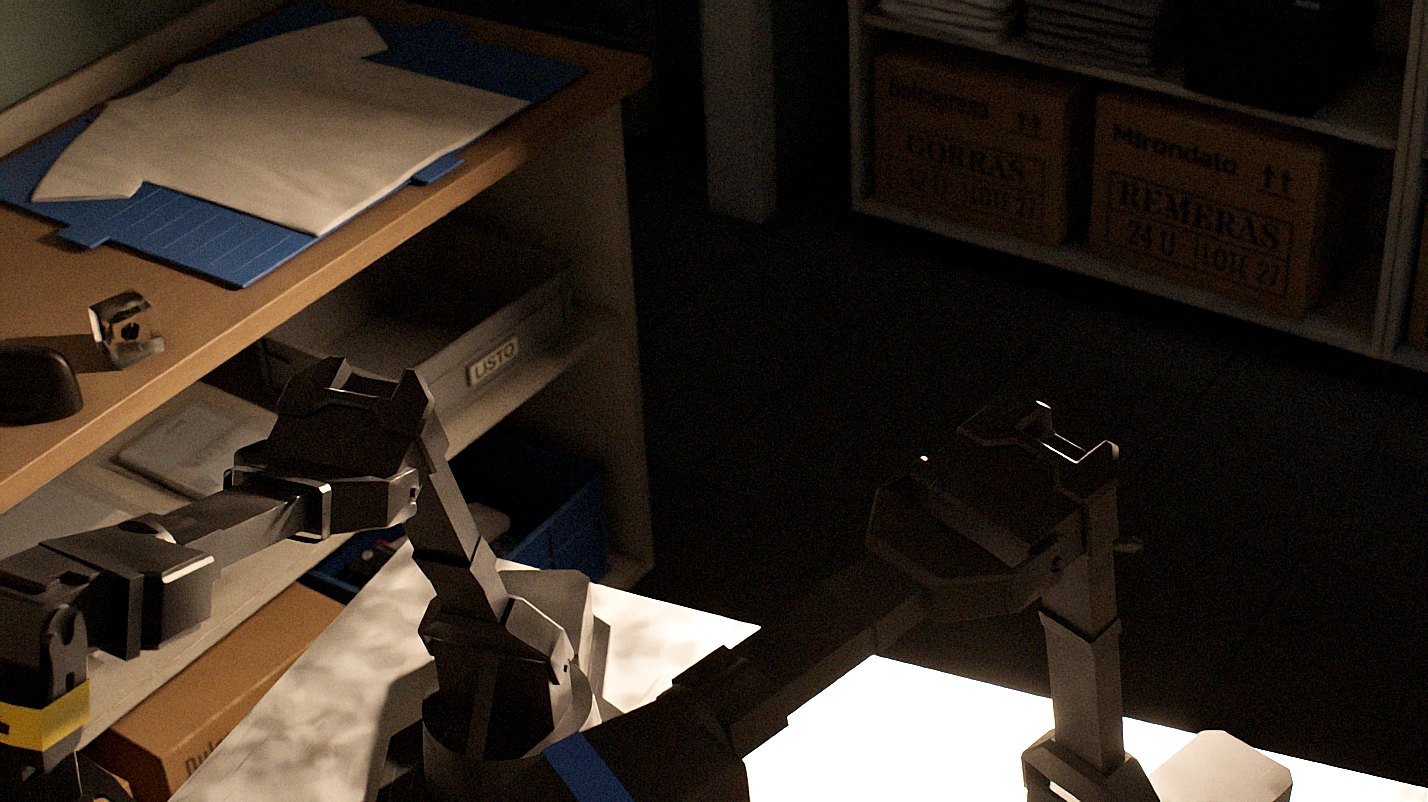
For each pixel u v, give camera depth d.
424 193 2.263
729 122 3.892
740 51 3.797
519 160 2.368
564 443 2.923
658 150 4.242
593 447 2.893
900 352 3.577
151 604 0.975
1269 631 2.925
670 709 1.011
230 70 2.537
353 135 2.366
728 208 3.995
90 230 2.211
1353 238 3.529
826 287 3.766
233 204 2.243
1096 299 3.670
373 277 2.741
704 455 3.348
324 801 1.541
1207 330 3.568
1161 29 3.346
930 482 1.117
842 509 3.214
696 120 4.350
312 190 2.258
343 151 2.333
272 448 1.214
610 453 2.879
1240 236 3.416
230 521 1.080
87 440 1.917
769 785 1.542
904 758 1.560
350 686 1.651
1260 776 1.445
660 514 3.223
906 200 3.779
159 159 2.341
